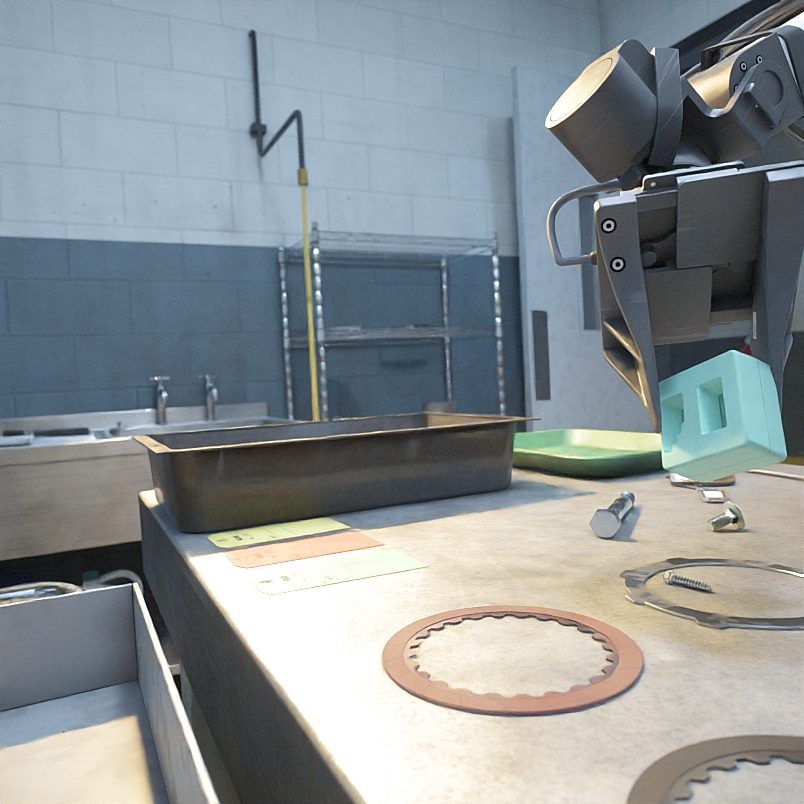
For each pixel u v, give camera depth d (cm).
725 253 36.7
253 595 44.1
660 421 34.8
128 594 48.0
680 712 26.6
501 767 23.5
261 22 275.0
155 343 258.3
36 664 45.5
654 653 32.1
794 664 30.3
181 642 60.4
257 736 35.1
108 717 43.1
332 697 29.4
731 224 35.6
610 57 41.3
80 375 247.0
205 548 57.5
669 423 35.7
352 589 44.3
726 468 33.2
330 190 288.8
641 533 55.0
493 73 324.6
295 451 66.1
